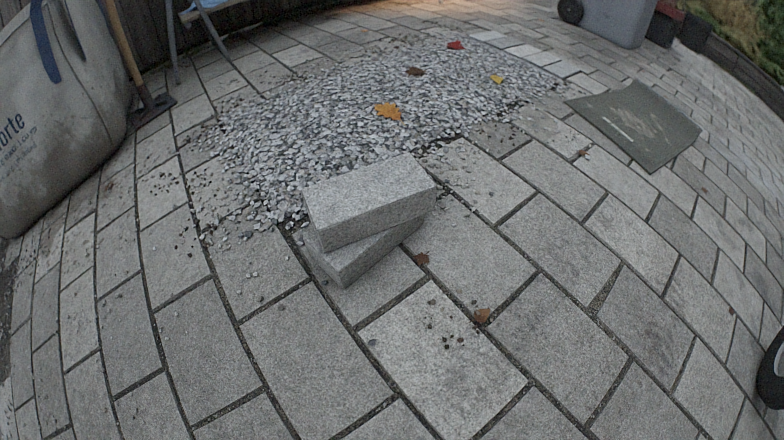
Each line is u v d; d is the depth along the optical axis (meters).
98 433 0.292
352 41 1.217
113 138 0.759
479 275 0.516
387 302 0.490
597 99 0.907
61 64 0.470
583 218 0.590
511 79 0.949
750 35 1.790
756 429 0.210
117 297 0.474
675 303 0.444
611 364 0.397
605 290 0.486
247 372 0.413
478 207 0.608
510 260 0.532
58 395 0.308
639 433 0.311
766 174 0.727
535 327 0.452
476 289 0.500
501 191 0.635
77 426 0.284
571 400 0.371
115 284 0.494
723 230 0.548
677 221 0.574
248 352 0.436
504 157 0.712
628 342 0.416
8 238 0.523
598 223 0.577
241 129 0.800
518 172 0.673
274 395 0.395
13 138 0.411
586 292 0.485
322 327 0.463
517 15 1.597
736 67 1.745
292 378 0.410
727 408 0.279
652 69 1.252
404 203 0.474
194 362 0.414
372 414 0.383
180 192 0.662
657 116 0.877
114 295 0.477
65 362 0.361
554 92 0.930
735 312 0.402
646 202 0.615
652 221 0.578
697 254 0.511
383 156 0.706
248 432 0.352
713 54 1.954
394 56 1.078
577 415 0.355
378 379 0.413
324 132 0.760
